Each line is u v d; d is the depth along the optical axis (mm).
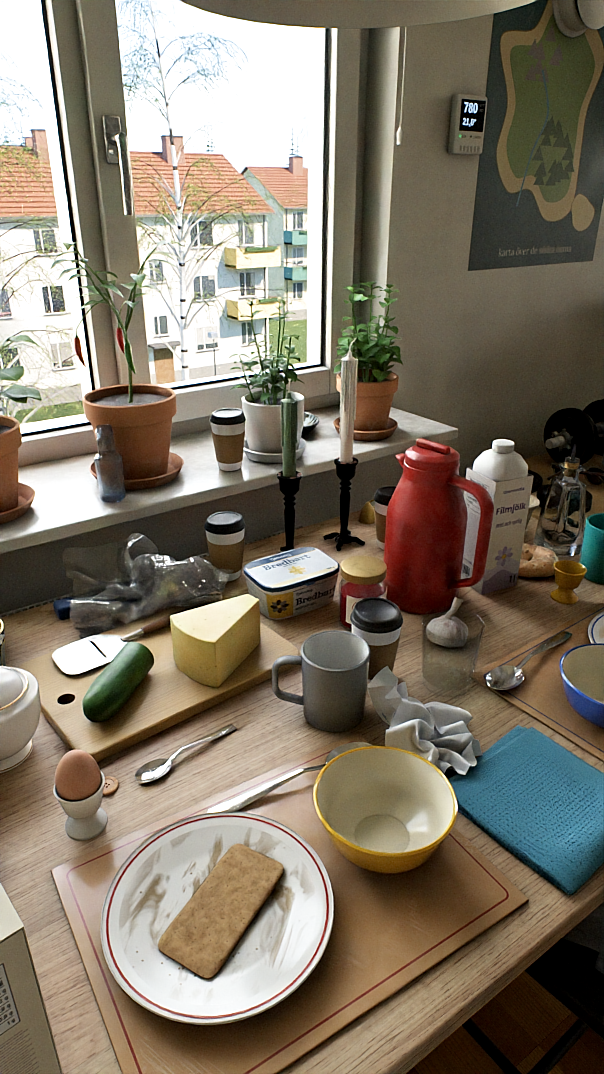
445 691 899
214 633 867
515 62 1539
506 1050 1195
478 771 758
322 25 726
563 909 624
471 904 624
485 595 1115
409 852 601
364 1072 508
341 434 1190
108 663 928
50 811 725
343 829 682
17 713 740
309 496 1658
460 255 1654
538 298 1868
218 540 1112
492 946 593
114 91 1171
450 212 1589
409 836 681
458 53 1448
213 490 1230
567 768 762
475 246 1670
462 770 755
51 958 585
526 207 1720
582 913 633
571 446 1936
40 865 667
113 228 1249
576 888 635
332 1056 518
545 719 845
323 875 630
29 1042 387
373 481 1763
